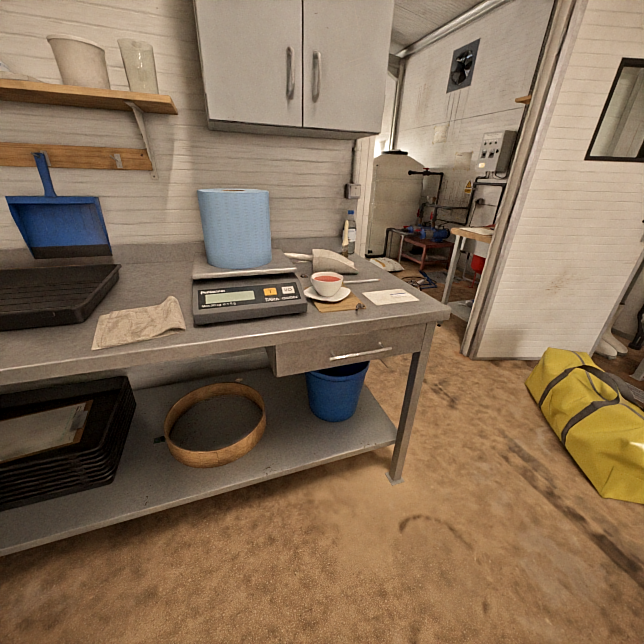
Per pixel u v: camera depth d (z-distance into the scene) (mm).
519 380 2012
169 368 1511
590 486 1329
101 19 929
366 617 914
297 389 1511
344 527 1144
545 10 2871
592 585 1004
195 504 1205
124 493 1005
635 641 884
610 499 1277
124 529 1114
